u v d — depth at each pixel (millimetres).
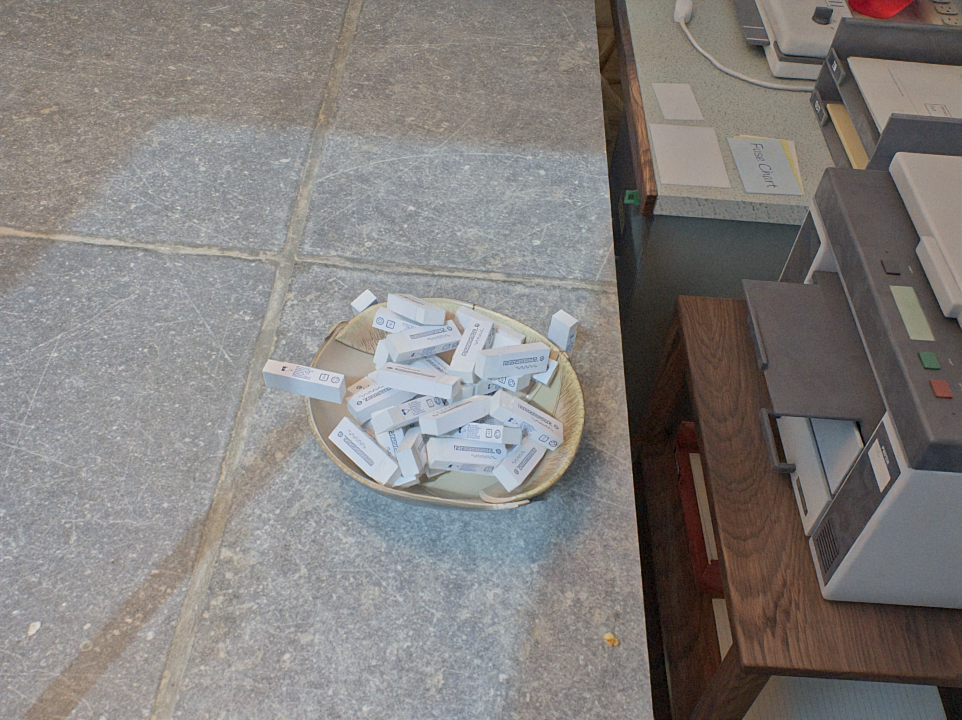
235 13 1337
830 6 1491
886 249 989
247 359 901
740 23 1524
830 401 962
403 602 742
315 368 813
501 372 796
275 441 838
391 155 1141
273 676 694
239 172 1094
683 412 1581
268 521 782
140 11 1319
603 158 1171
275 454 828
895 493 873
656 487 1454
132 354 894
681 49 1512
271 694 685
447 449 757
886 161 1215
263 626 720
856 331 1035
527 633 732
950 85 1331
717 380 1225
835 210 1048
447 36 1342
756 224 1296
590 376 921
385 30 1339
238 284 969
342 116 1188
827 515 1010
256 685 689
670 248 1329
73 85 1185
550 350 853
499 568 769
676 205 1260
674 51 1506
